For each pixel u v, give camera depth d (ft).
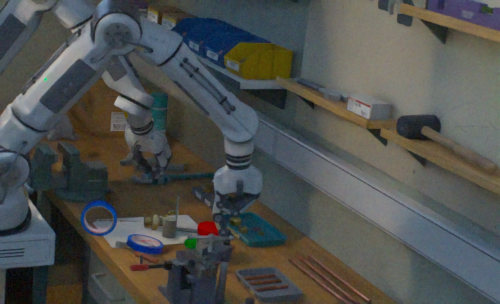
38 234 7.298
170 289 7.576
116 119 11.798
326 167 8.807
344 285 8.323
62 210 9.544
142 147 8.448
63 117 11.604
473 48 7.051
